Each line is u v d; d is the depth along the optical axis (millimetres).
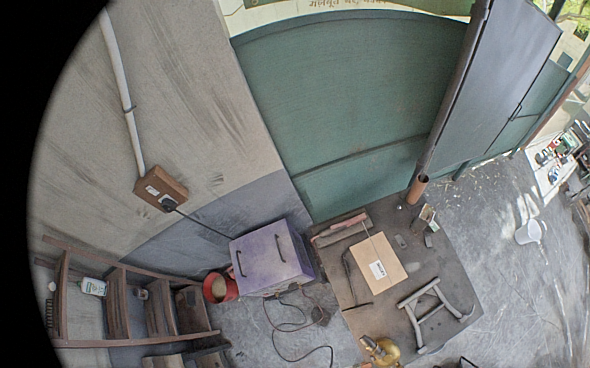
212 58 276
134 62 145
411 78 635
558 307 1199
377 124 832
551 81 788
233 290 1340
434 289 745
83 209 254
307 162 881
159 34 140
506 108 793
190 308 1225
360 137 872
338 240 844
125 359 434
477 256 1526
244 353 1226
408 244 845
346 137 837
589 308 1068
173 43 181
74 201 202
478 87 589
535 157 2017
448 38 468
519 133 1583
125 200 405
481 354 1163
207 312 1351
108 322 417
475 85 574
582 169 2058
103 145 215
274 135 658
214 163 565
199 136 444
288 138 703
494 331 1234
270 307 1403
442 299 723
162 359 602
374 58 511
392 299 754
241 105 441
